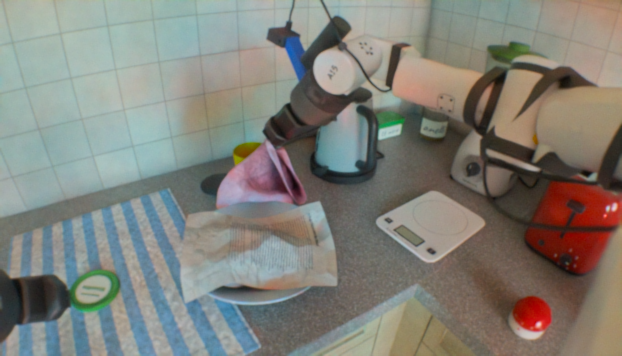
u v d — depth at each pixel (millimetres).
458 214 760
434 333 661
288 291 544
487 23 967
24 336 447
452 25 1076
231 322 523
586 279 604
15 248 610
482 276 623
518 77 374
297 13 889
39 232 659
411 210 770
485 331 518
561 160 339
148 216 735
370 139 778
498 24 937
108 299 526
